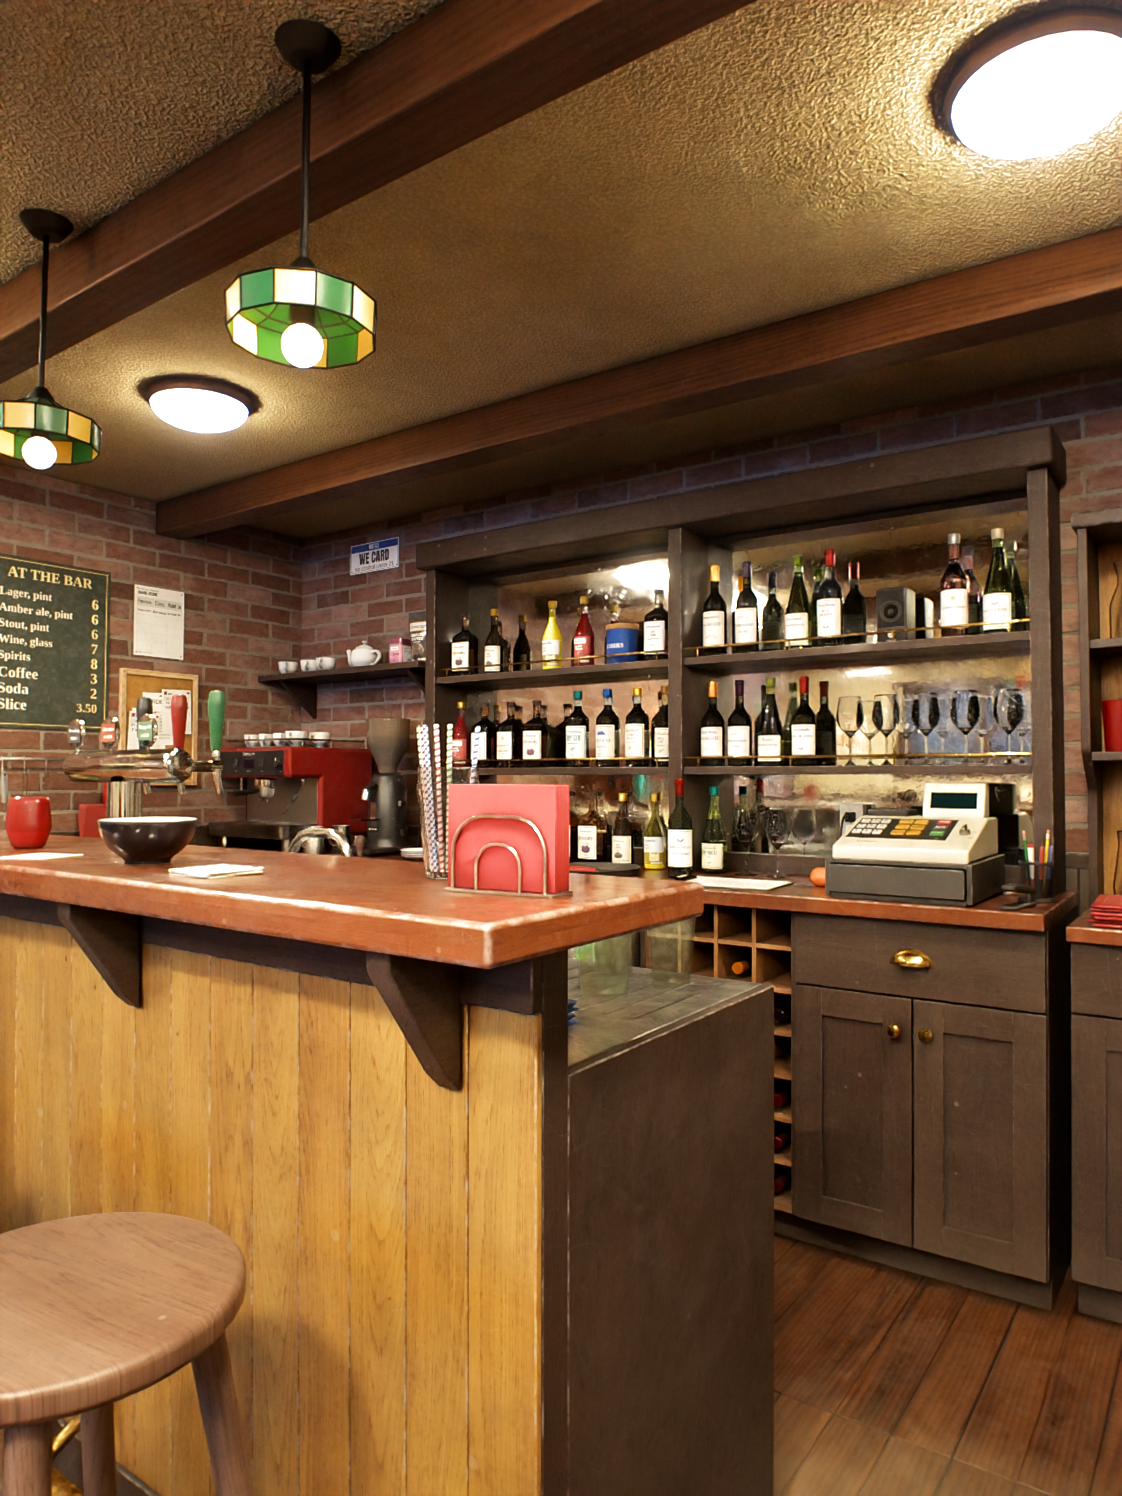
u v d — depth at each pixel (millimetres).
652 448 3255
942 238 1965
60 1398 738
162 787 3895
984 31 1405
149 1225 1012
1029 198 1821
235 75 1502
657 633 3184
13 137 1642
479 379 2687
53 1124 1635
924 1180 2295
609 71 1322
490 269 2098
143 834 1452
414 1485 1127
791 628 2937
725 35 1421
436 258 2052
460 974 1093
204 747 4059
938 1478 1659
